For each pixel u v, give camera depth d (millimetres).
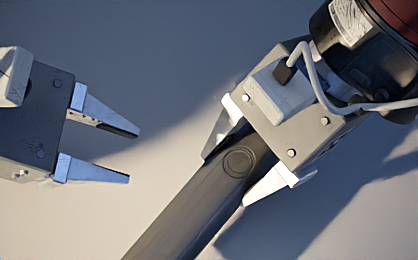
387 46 653
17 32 883
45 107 692
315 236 818
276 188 752
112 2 899
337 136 716
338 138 727
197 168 838
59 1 897
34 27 886
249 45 887
